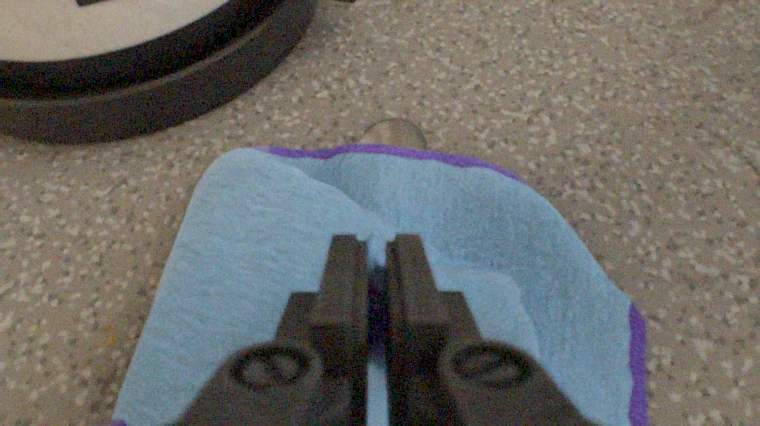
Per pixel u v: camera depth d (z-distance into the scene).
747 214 0.168
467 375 0.058
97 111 0.184
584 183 0.178
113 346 0.153
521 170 0.183
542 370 0.056
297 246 0.136
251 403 0.051
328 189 0.146
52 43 0.172
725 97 0.198
